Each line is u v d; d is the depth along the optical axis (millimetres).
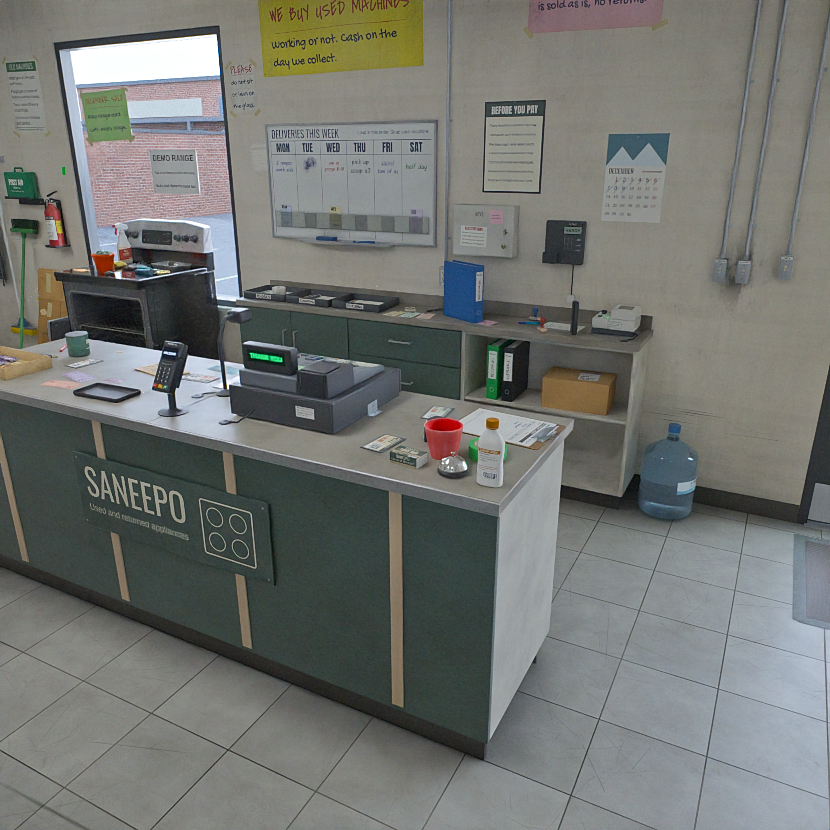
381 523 2015
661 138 3277
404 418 2324
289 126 4164
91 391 2583
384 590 2090
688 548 3308
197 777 2101
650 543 3351
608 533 3440
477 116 3644
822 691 2430
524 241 3732
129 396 2515
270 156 4289
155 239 4763
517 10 3397
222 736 2249
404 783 2079
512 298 3862
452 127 3723
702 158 3227
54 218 5241
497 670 2057
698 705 2370
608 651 2627
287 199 4328
